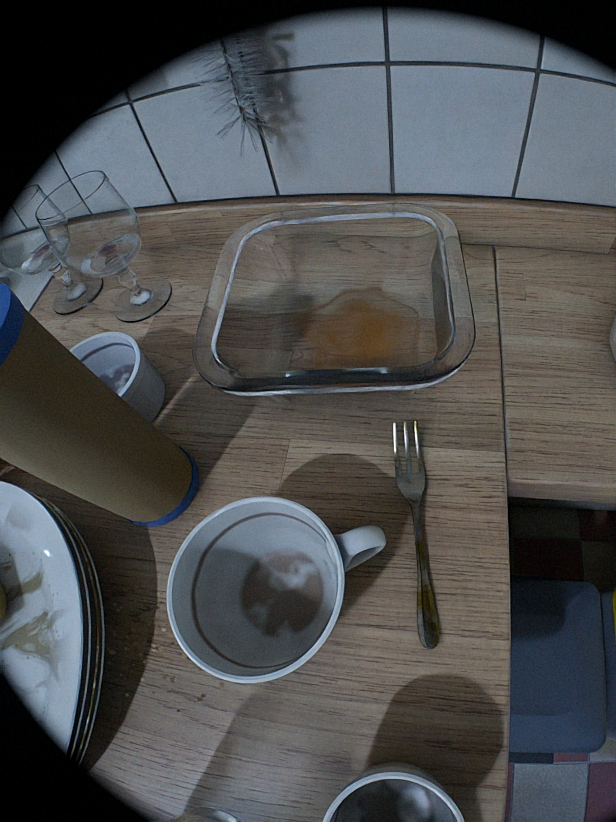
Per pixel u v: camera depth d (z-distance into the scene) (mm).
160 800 190
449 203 342
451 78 252
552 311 336
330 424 296
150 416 300
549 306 338
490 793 189
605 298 341
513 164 308
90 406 176
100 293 383
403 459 280
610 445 277
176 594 190
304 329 331
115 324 359
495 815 183
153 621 238
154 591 247
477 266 365
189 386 319
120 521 270
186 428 301
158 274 388
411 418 295
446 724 207
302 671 223
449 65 244
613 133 269
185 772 198
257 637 219
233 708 215
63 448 169
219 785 195
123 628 237
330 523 262
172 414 308
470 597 237
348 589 243
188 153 317
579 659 583
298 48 237
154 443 231
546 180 316
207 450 292
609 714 599
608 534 1119
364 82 260
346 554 197
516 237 365
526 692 567
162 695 218
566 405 293
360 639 230
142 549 260
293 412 303
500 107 267
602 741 538
